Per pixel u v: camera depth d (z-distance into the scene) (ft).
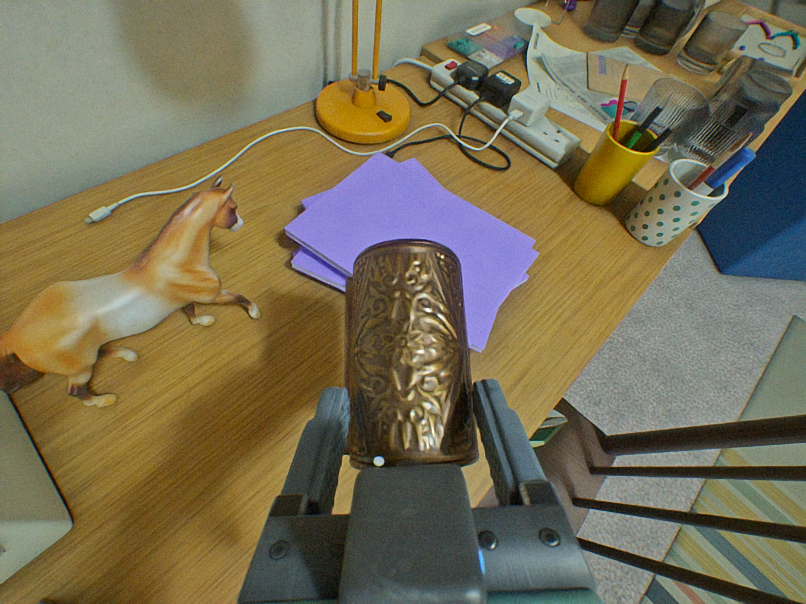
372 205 1.389
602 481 2.030
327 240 1.281
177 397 1.131
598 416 3.763
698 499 3.443
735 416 3.932
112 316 0.856
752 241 4.536
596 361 4.087
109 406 1.097
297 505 0.344
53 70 1.273
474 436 0.528
